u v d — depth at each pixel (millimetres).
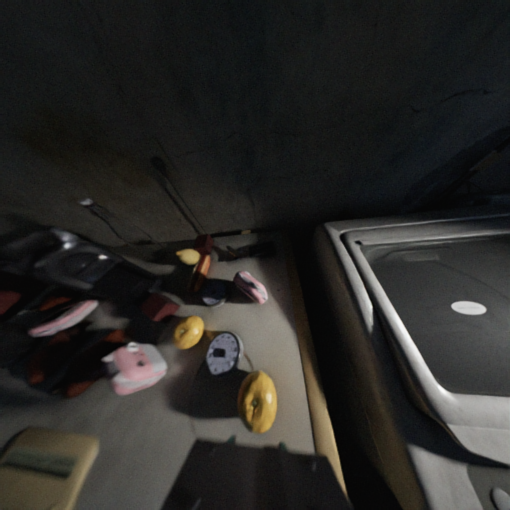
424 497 149
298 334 274
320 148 382
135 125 345
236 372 251
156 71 275
